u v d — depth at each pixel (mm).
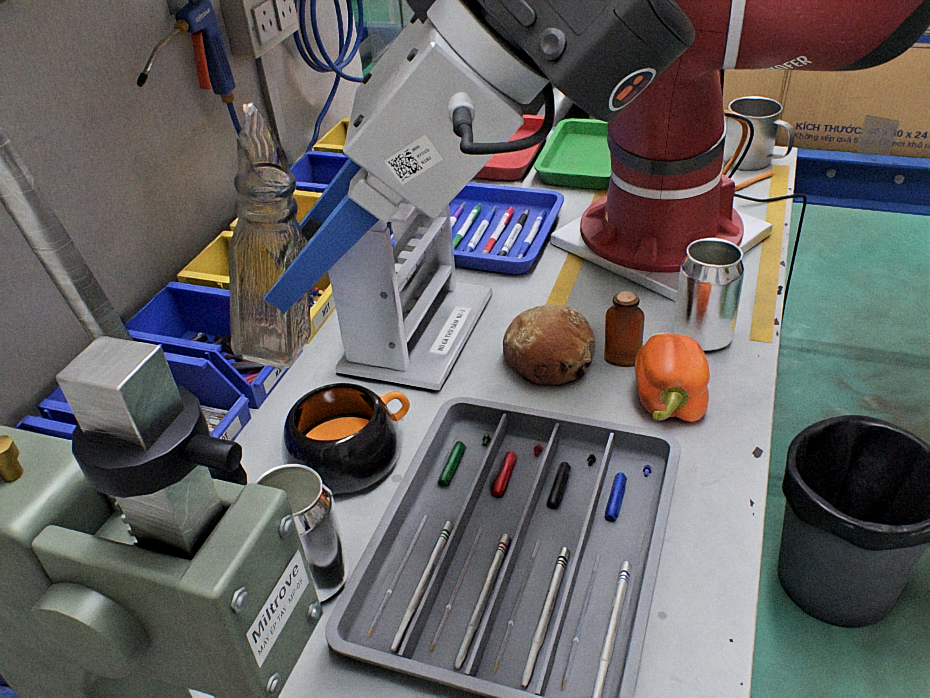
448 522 753
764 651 1490
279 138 1223
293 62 1250
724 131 995
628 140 981
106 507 346
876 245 2466
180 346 884
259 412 906
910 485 1464
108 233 942
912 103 1285
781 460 1837
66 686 389
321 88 1339
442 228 956
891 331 2155
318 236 400
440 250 998
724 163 1276
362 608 694
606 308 1009
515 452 826
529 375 900
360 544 756
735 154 1129
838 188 1376
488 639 667
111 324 327
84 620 306
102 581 307
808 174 1378
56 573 315
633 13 313
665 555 724
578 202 1215
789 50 803
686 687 630
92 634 309
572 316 913
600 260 1072
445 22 349
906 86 1273
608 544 732
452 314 994
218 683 330
